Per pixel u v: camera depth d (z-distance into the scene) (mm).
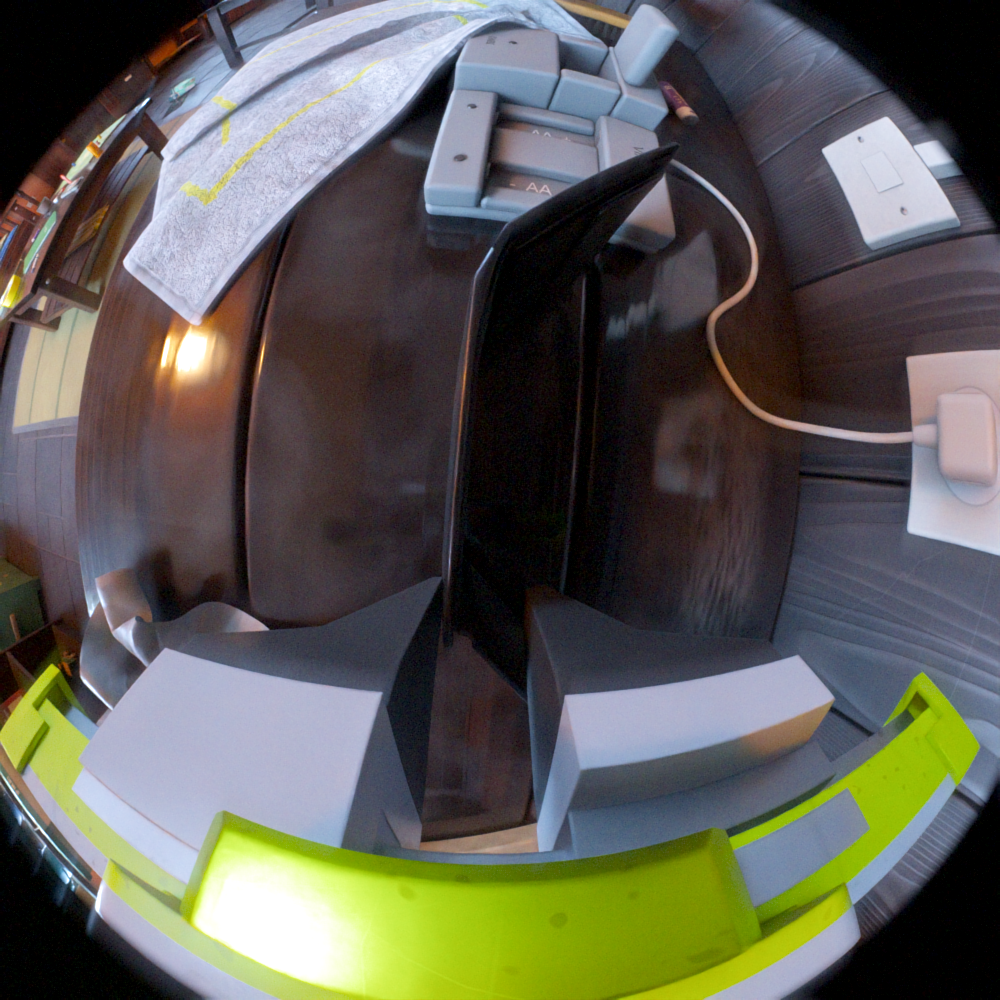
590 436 161
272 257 132
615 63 93
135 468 132
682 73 137
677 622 177
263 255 130
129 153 458
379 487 151
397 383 147
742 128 150
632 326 157
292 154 114
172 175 103
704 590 177
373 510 152
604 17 91
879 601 116
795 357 172
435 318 146
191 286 123
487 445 155
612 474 163
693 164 151
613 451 162
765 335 168
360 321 142
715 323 163
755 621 186
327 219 133
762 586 183
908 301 81
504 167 126
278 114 101
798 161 115
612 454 162
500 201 125
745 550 178
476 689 166
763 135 133
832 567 154
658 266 156
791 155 118
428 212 134
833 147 70
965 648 51
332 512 149
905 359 95
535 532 161
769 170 148
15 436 580
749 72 90
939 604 75
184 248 115
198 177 99
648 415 163
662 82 126
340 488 149
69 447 688
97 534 130
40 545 678
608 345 157
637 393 161
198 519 141
